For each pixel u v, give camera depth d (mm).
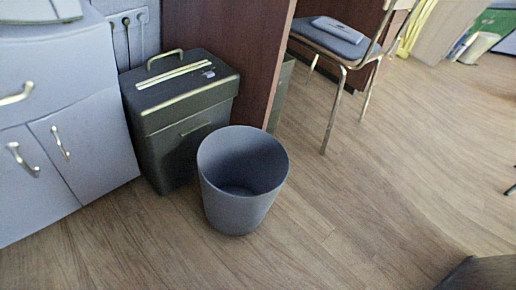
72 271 627
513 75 2511
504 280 606
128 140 728
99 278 631
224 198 624
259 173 864
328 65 1508
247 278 722
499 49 3080
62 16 427
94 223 751
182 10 856
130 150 758
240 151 831
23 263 624
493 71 2567
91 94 543
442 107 1674
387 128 1331
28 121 456
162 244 757
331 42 892
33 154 505
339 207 943
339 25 1000
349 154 1145
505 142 1464
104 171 723
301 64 1654
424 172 1135
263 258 776
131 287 636
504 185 1153
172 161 783
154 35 1077
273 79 688
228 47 764
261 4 590
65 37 416
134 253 715
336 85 1542
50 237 681
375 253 814
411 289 719
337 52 852
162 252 738
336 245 831
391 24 1082
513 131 1584
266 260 772
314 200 953
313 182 1011
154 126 627
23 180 523
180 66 724
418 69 2116
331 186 1008
